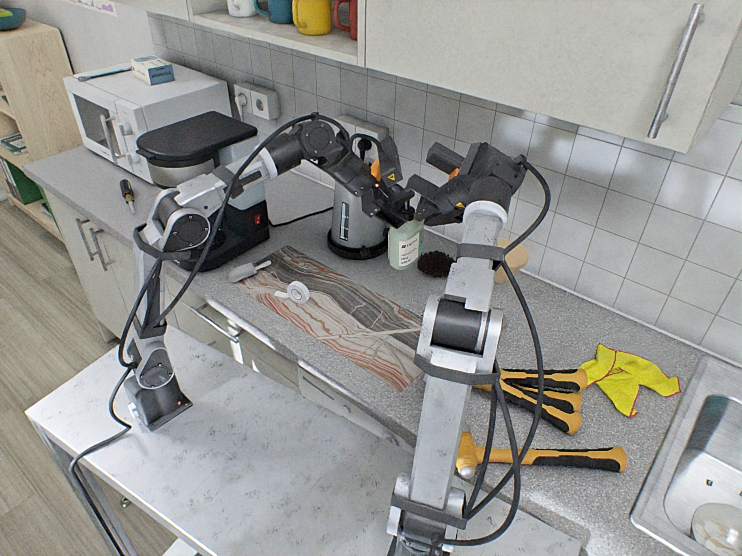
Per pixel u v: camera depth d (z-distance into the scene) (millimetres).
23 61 2459
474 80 898
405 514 701
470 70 894
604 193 1174
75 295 2710
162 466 913
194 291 1374
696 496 1092
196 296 1484
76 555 1686
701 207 1057
